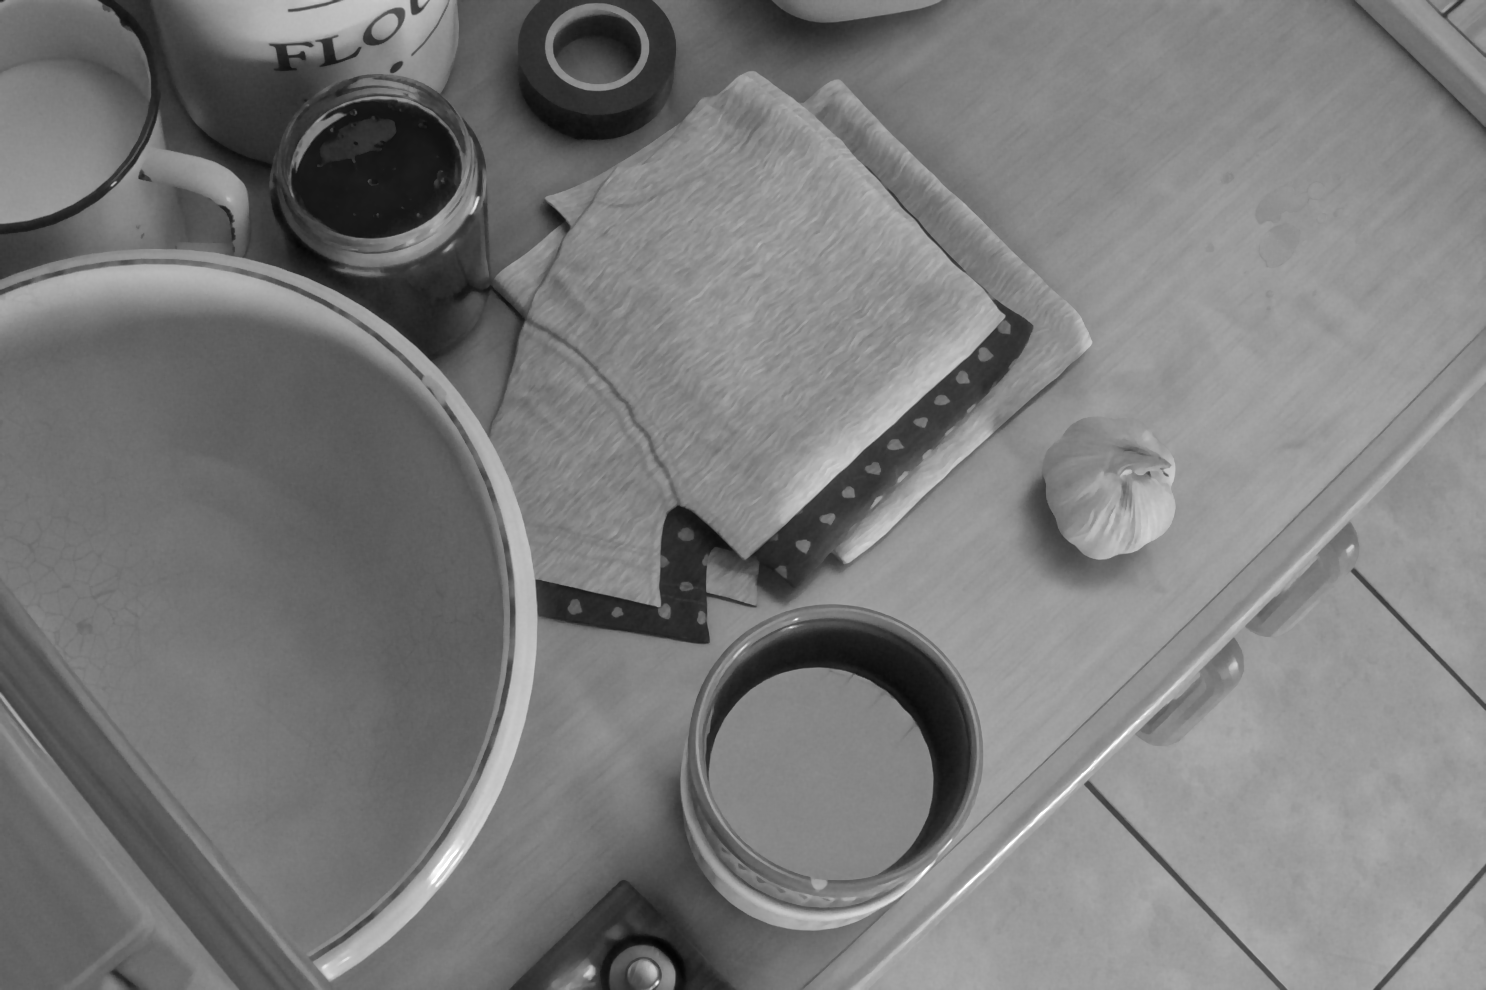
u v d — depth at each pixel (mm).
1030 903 1660
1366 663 1755
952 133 857
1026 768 766
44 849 226
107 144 747
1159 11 888
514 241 824
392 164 739
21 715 350
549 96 826
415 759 713
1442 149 877
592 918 710
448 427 661
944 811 684
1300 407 827
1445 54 873
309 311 674
